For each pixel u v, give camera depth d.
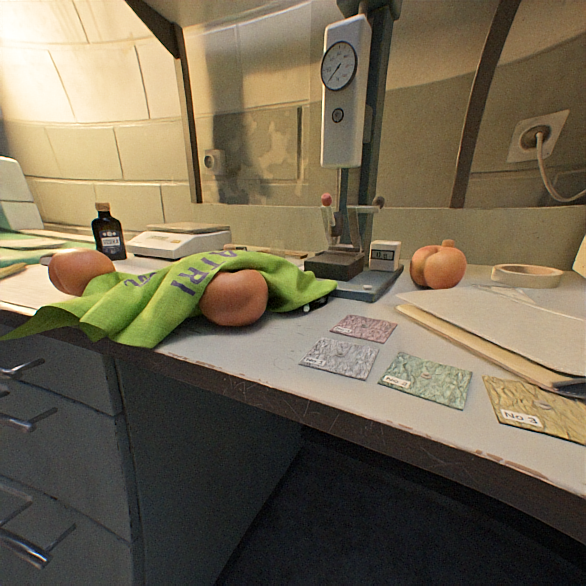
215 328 0.422
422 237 0.829
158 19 0.955
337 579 0.888
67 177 1.497
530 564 0.974
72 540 0.670
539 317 0.395
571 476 0.216
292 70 0.909
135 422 0.528
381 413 0.261
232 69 0.990
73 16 1.207
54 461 0.631
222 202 1.145
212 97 1.047
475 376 0.316
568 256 0.714
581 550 0.864
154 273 0.474
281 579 0.886
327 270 0.589
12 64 1.407
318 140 0.925
